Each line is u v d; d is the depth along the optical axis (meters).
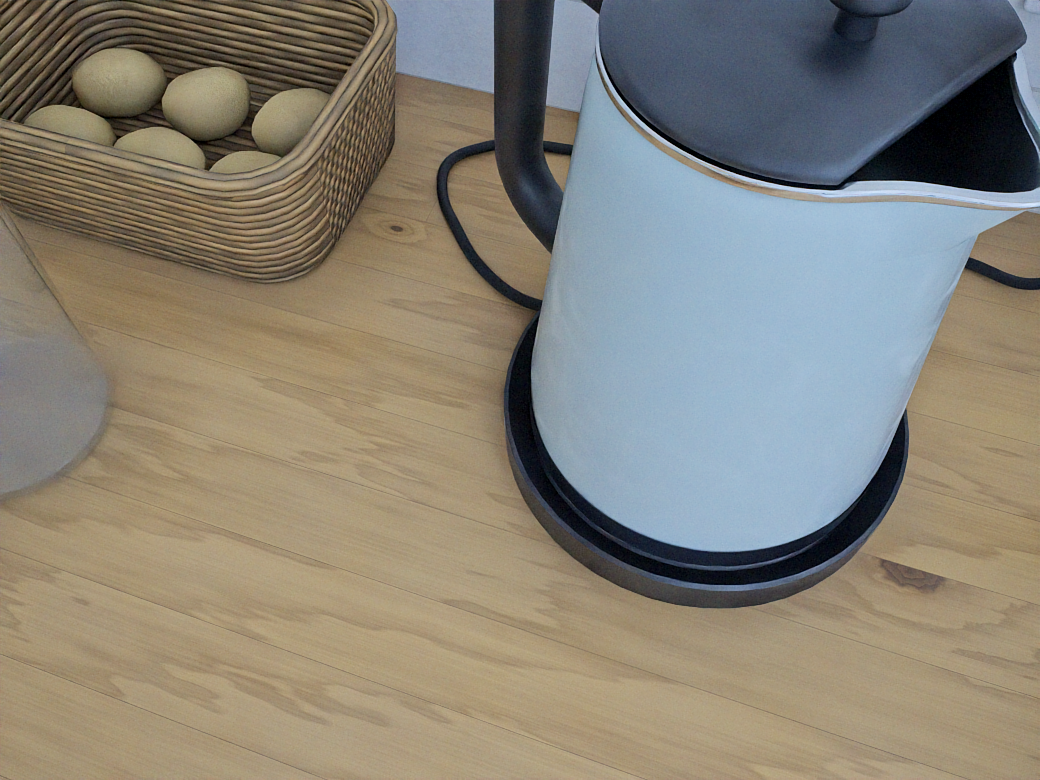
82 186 0.459
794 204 0.238
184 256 0.488
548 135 0.553
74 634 0.392
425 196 0.528
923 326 0.285
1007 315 0.475
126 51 0.536
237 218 0.438
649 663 0.381
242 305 0.487
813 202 0.237
